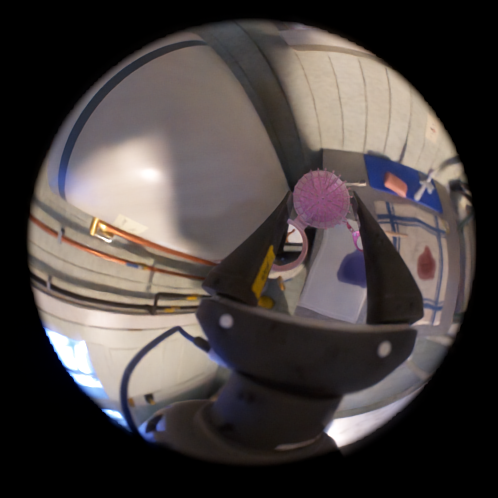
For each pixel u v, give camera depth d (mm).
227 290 75
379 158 313
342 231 332
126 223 171
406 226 237
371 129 239
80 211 219
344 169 375
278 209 121
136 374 368
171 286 677
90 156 54
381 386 362
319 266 335
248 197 255
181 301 748
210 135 140
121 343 354
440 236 143
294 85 218
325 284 315
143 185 130
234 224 280
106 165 79
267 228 105
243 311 59
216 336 52
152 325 544
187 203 189
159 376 525
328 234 348
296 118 349
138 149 94
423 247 190
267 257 92
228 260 92
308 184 126
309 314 308
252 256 88
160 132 97
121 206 136
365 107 176
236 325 54
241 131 170
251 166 221
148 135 91
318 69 126
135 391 289
